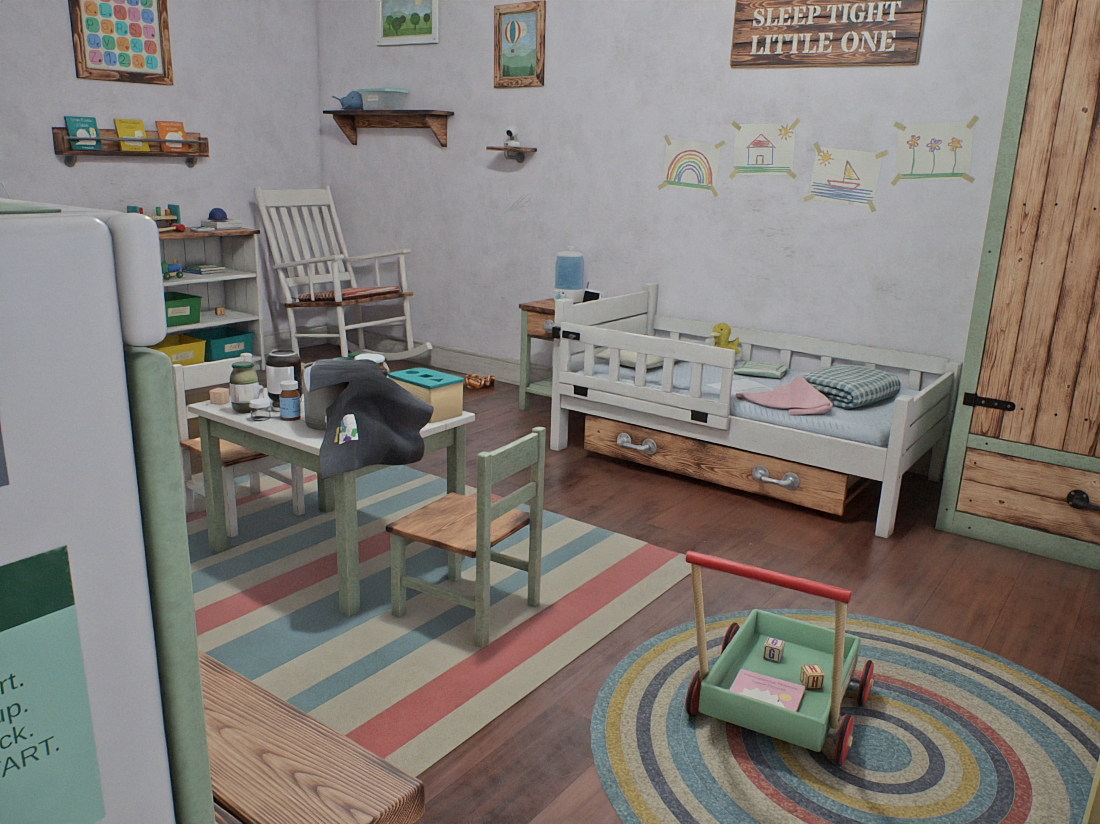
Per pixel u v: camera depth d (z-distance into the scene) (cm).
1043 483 289.7
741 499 336.3
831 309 380.0
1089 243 267.8
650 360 372.8
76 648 40.9
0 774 39.1
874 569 281.1
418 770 182.0
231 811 57.2
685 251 415.7
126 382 40.9
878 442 304.0
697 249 411.8
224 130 494.9
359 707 202.1
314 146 546.4
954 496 307.8
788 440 319.4
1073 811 175.6
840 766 187.5
